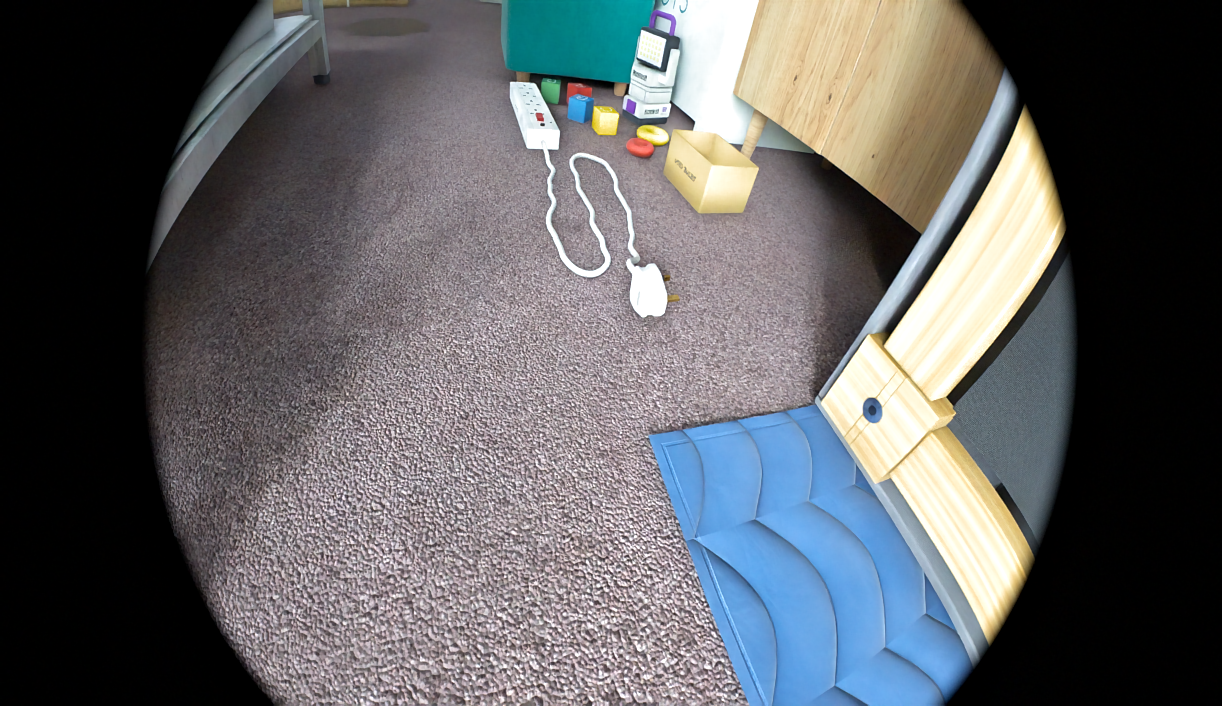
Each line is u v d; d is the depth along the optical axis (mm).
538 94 913
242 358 352
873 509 357
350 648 227
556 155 777
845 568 315
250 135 669
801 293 590
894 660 267
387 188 598
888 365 337
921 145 500
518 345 426
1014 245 235
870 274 674
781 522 335
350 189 582
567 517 313
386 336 403
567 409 381
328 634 229
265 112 749
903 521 334
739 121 980
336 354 377
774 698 244
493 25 1684
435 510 298
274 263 447
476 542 288
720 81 901
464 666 235
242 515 263
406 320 423
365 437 326
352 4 1748
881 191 568
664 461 355
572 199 665
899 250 771
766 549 317
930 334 302
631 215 648
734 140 1017
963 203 278
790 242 696
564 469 340
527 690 233
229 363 345
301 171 599
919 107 493
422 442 334
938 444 300
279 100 802
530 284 498
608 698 237
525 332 440
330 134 705
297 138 679
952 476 289
